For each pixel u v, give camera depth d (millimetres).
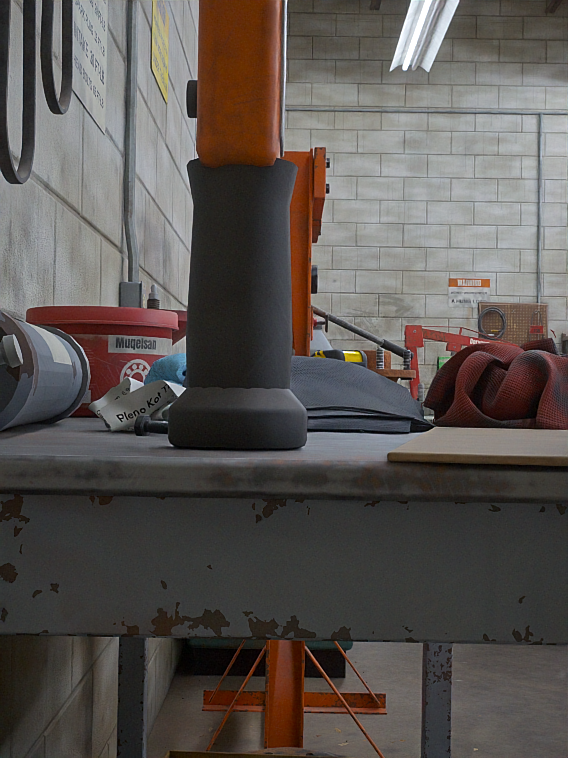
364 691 3459
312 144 9567
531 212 9547
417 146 9562
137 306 2303
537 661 3899
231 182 394
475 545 365
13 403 452
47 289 1629
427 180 9557
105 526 366
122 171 2323
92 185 1976
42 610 365
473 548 365
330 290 9544
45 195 1606
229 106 390
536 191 9550
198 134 395
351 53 9579
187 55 3677
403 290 9542
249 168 393
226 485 331
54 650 1722
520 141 9559
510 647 4113
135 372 886
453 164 9558
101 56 2034
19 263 1460
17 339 453
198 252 402
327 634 365
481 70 9571
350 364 737
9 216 1404
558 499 332
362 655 3944
